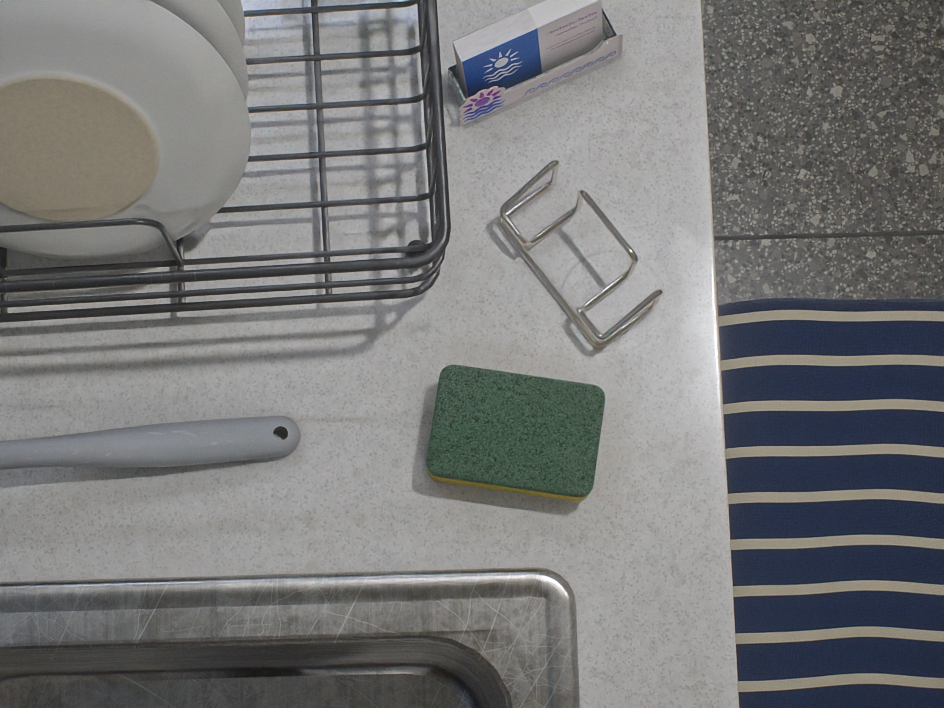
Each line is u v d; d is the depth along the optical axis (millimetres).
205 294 968
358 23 1075
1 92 904
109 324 1041
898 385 1950
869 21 2034
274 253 1049
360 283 969
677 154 1060
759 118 2013
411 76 1069
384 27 1074
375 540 1019
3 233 986
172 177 958
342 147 1061
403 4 1052
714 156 2005
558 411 1000
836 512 1927
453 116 1064
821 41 2029
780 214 1993
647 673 1006
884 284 1979
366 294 1020
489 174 1058
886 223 1991
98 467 1026
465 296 1045
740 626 1903
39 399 1033
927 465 1937
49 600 1008
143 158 942
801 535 1923
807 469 1936
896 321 1960
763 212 1993
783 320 1960
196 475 1025
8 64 895
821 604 1909
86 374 1036
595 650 1008
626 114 1065
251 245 1050
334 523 1021
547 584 1011
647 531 1020
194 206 981
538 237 1041
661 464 1027
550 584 1011
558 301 1042
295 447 1020
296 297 1019
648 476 1026
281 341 1040
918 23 2033
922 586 1913
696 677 1006
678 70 1070
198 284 1046
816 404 1948
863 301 1964
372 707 1169
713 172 2001
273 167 1058
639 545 1019
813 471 1935
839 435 1942
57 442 996
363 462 1027
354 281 969
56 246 996
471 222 1053
